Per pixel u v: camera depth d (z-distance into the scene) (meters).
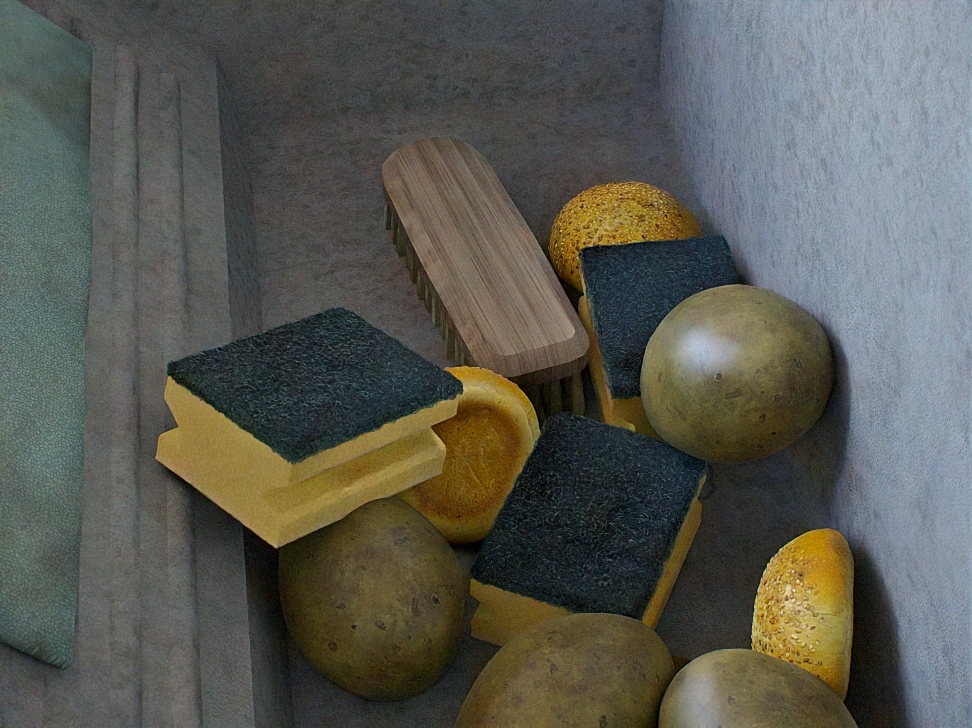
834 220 0.689
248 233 0.891
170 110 0.859
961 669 0.598
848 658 0.657
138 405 0.703
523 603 0.701
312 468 0.653
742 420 0.690
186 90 0.890
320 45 0.941
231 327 0.791
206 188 0.846
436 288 0.815
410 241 0.840
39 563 0.599
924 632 0.633
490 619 0.718
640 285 0.814
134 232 0.773
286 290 0.880
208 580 0.674
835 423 0.717
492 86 0.976
